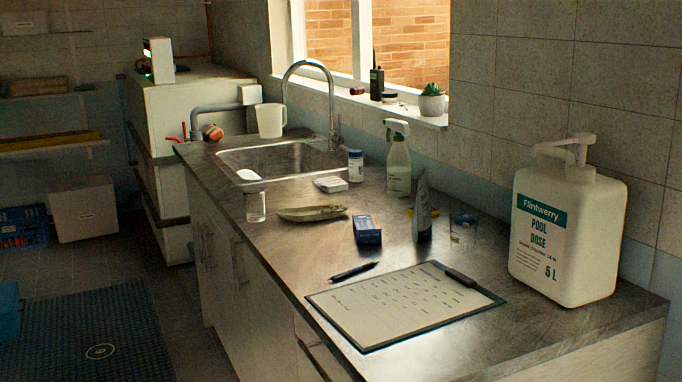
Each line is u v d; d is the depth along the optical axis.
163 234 3.244
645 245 1.100
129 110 4.128
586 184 0.996
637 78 1.057
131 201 4.310
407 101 2.024
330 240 1.403
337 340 0.983
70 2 3.844
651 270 1.096
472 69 1.504
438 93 1.745
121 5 3.984
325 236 1.428
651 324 1.057
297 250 1.352
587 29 1.144
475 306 1.068
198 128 3.050
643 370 1.089
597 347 1.003
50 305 2.988
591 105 1.167
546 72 1.266
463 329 1.002
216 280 2.216
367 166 2.027
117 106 4.157
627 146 1.103
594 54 1.139
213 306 2.393
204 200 2.170
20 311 2.764
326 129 2.483
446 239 1.385
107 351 2.566
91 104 4.078
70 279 3.293
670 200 1.035
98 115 4.118
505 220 1.481
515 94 1.370
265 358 1.658
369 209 1.604
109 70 4.068
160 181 3.155
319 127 2.553
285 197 1.728
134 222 4.162
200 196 2.240
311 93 2.575
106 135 4.122
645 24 1.023
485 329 1.000
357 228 1.361
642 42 1.035
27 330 2.752
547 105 1.280
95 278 3.297
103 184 4.132
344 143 2.333
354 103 2.130
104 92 4.093
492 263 1.250
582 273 1.018
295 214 1.534
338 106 2.328
